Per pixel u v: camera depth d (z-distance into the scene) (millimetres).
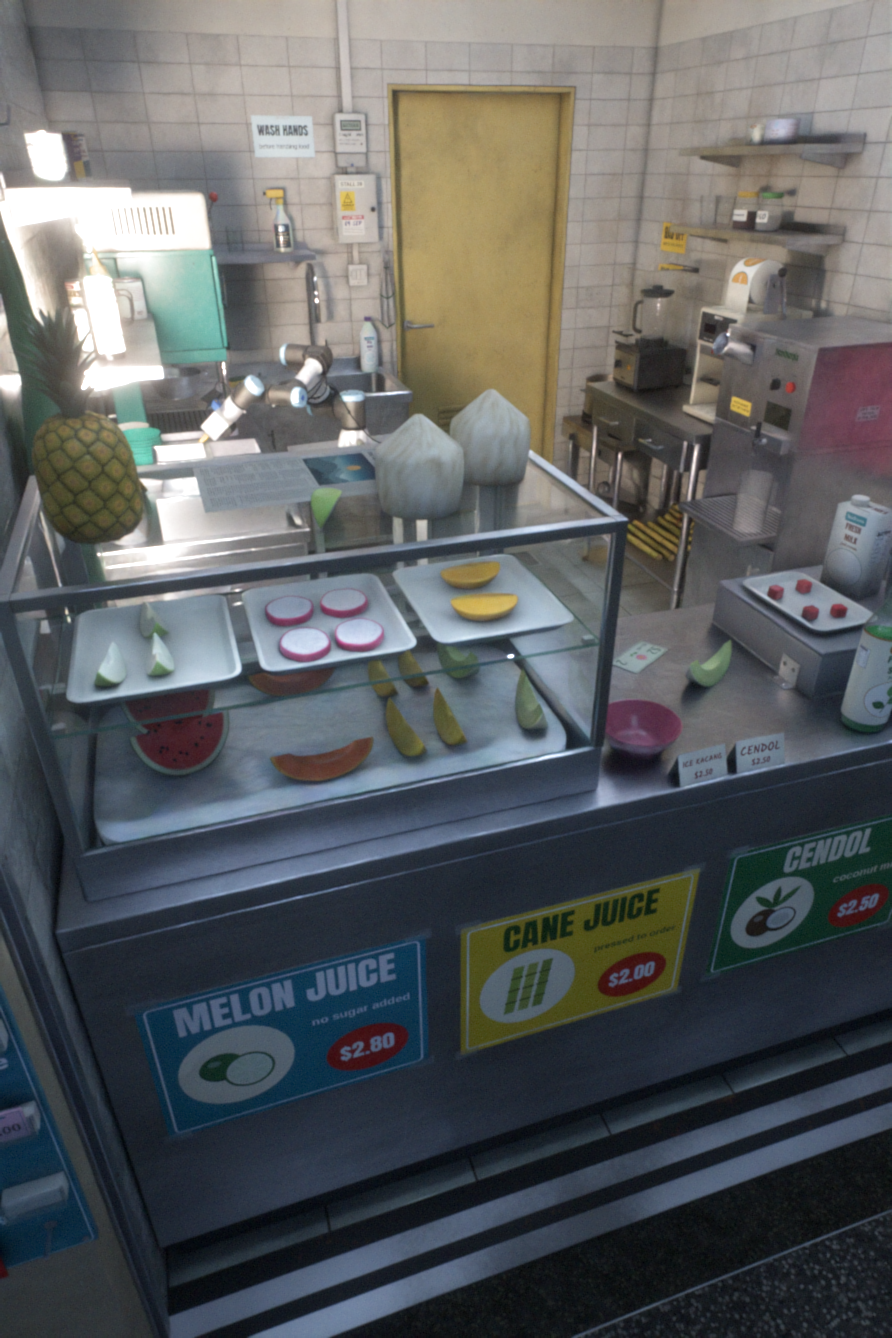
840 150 2956
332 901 1254
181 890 1189
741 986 1715
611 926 1488
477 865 1312
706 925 1577
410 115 3910
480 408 1230
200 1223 1535
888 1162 1757
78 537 1048
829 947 1746
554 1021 1573
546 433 4834
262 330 4053
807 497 2883
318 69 3631
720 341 2888
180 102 3540
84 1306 1156
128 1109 1334
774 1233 1643
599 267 4406
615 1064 1711
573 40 3874
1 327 1539
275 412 3704
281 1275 1585
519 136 4092
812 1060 1952
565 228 4261
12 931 978
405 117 3908
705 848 1466
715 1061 1828
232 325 4002
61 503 1020
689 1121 1829
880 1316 1529
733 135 3591
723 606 1815
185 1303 1549
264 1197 1558
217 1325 1517
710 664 1650
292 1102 1452
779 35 3265
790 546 2965
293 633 1236
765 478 3230
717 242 3796
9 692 1123
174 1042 1292
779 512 3154
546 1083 1667
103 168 3567
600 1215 1666
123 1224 1300
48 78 3377
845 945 1761
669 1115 1841
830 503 2926
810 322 3002
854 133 2992
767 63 3346
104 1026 1234
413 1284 1567
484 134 4042
